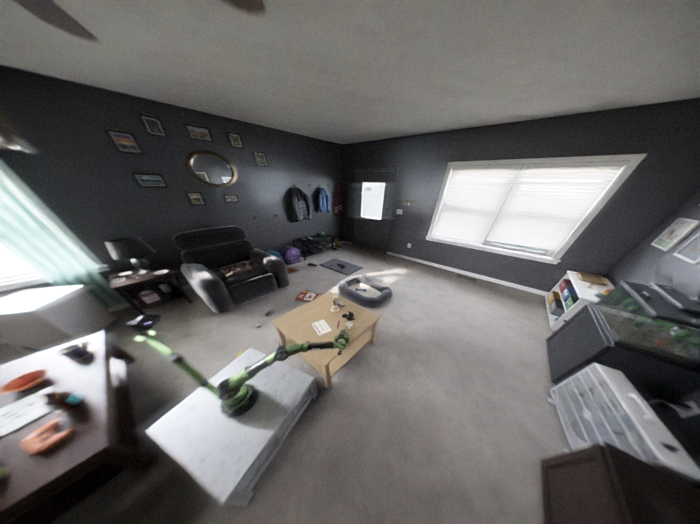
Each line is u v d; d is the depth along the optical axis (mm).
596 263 2160
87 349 1173
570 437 1101
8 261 1546
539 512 866
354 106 1748
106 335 1774
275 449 966
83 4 782
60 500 808
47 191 1521
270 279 2289
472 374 1493
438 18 805
